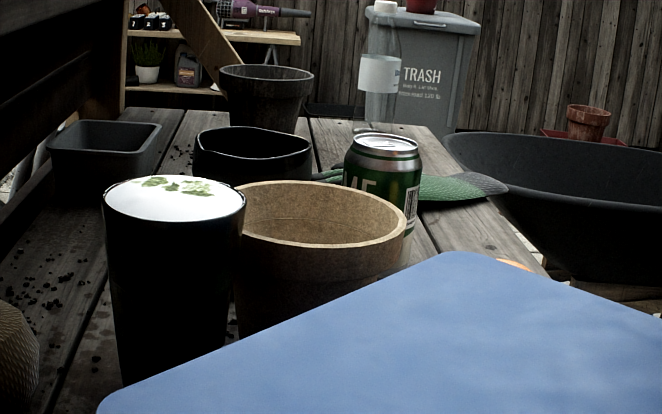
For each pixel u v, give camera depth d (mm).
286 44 4593
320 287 470
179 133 1089
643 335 351
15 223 789
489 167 2295
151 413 258
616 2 5130
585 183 2372
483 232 811
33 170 1097
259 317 490
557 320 360
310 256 448
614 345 339
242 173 720
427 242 768
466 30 3528
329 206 563
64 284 596
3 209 782
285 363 302
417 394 288
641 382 307
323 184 563
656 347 339
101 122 874
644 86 5367
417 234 787
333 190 561
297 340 321
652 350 336
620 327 358
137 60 4767
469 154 2253
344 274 459
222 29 4815
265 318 487
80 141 870
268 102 989
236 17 4814
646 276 1949
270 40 4575
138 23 4478
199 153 741
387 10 1106
